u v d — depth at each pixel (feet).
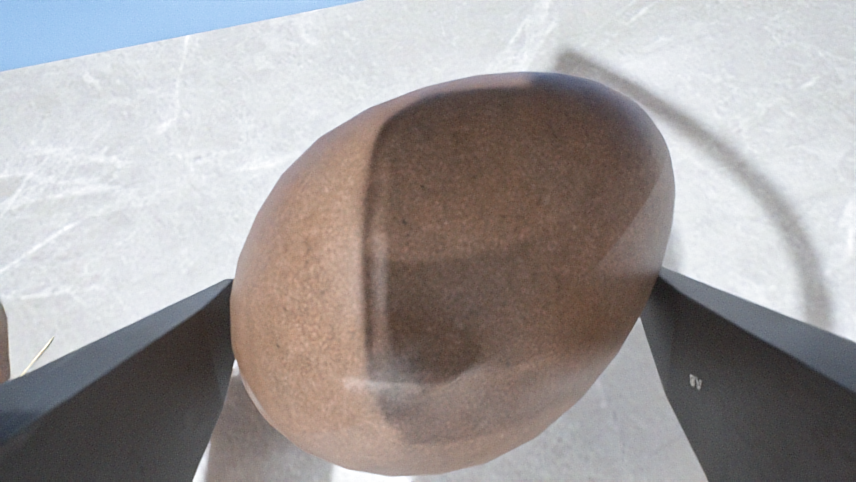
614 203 0.271
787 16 0.615
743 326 0.250
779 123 0.577
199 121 0.630
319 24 0.659
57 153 0.631
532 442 0.501
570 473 0.491
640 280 0.286
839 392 0.200
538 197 0.256
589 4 0.639
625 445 0.495
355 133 0.287
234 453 0.517
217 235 0.586
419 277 0.244
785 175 0.560
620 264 0.273
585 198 0.264
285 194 0.286
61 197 0.614
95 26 0.695
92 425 0.227
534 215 0.254
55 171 0.624
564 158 0.267
